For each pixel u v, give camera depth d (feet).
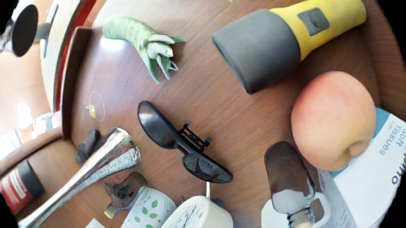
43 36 0.423
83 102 0.645
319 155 0.185
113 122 0.593
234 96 0.400
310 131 0.204
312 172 0.395
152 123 0.452
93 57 0.507
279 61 0.195
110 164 0.455
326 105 0.168
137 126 0.547
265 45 0.184
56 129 0.808
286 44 0.174
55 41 0.465
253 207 0.541
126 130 0.579
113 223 0.746
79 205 0.615
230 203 0.565
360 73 0.203
